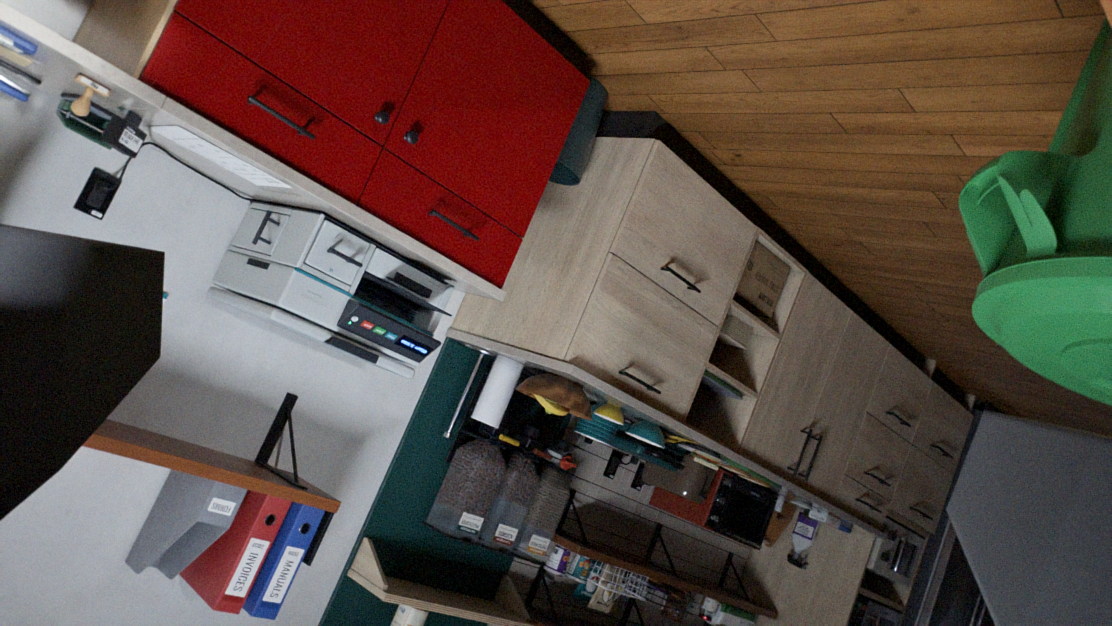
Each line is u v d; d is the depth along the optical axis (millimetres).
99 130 2368
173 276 2544
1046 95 2078
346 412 2979
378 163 2260
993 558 74
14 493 66
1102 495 63
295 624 2986
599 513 3886
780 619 4485
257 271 2391
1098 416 4340
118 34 2047
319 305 2330
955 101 2234
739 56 2416
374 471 3091
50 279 64
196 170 2483
